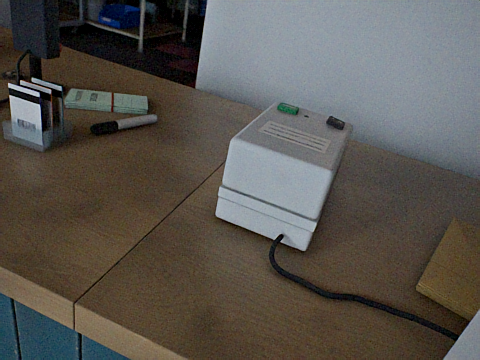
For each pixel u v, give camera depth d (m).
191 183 0.610
